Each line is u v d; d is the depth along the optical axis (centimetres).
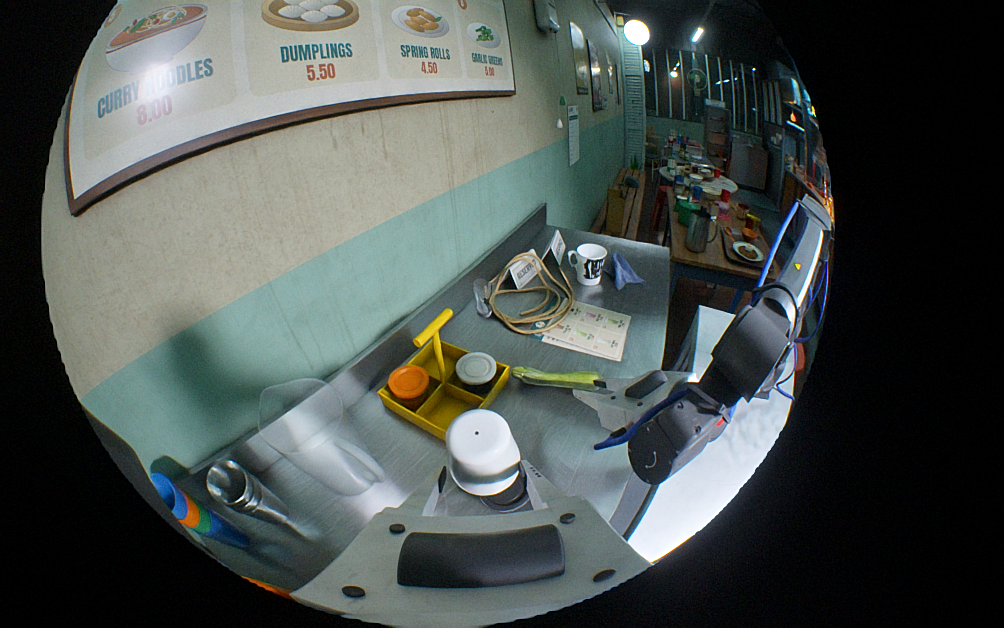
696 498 16.3
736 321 12.6
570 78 123.8
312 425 42.6
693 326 54.7
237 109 27.4
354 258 47.9
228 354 32.2
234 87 26.3
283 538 22.3
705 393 12.2
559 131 116.8
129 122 17.1
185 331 27.1
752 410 23.5
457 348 56.4
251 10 24.2
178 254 26.1
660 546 11.1
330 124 39.8
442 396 49.4
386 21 40.3
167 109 20.6
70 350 10.0
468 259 75.3
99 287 16.9
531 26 84.5
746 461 14.1
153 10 13.6
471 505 30.1
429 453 39.5
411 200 55.9
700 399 12.8
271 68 29.2
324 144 39.8
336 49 35.4
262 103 29.7
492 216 81.2
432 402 46.8
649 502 21.4
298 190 38.1
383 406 49.2
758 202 294.1
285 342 39.6
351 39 36.7
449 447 15.1
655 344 50.2
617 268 73.8
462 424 16.2
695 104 397.4
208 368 29.7
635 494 56.5
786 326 8.8
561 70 112.2
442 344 58.7
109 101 13.8
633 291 67.9
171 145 22.1
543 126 101.4
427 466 37.2
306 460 37.7
